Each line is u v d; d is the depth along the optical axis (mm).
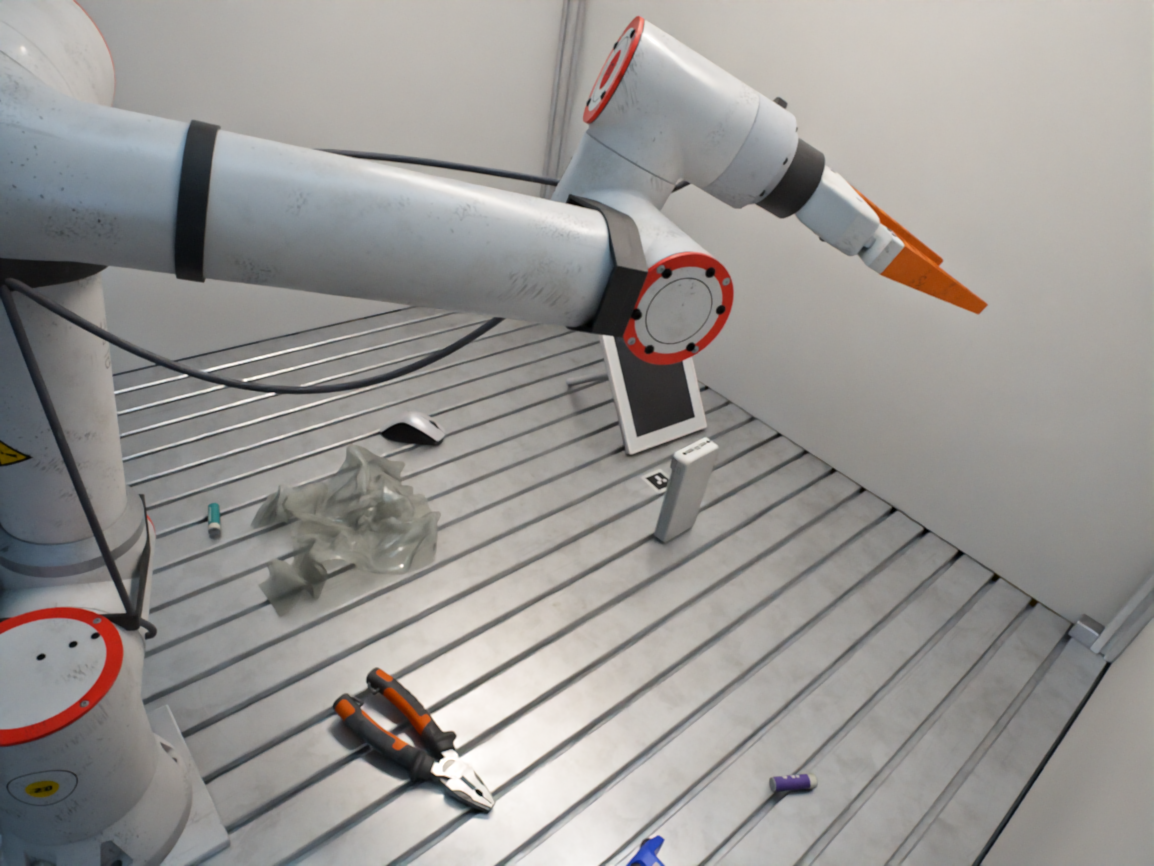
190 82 1043
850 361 1170
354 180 383
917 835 756
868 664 916
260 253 370
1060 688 925
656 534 1045
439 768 717
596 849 691
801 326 1220
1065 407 952
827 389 1217
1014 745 847
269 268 379
